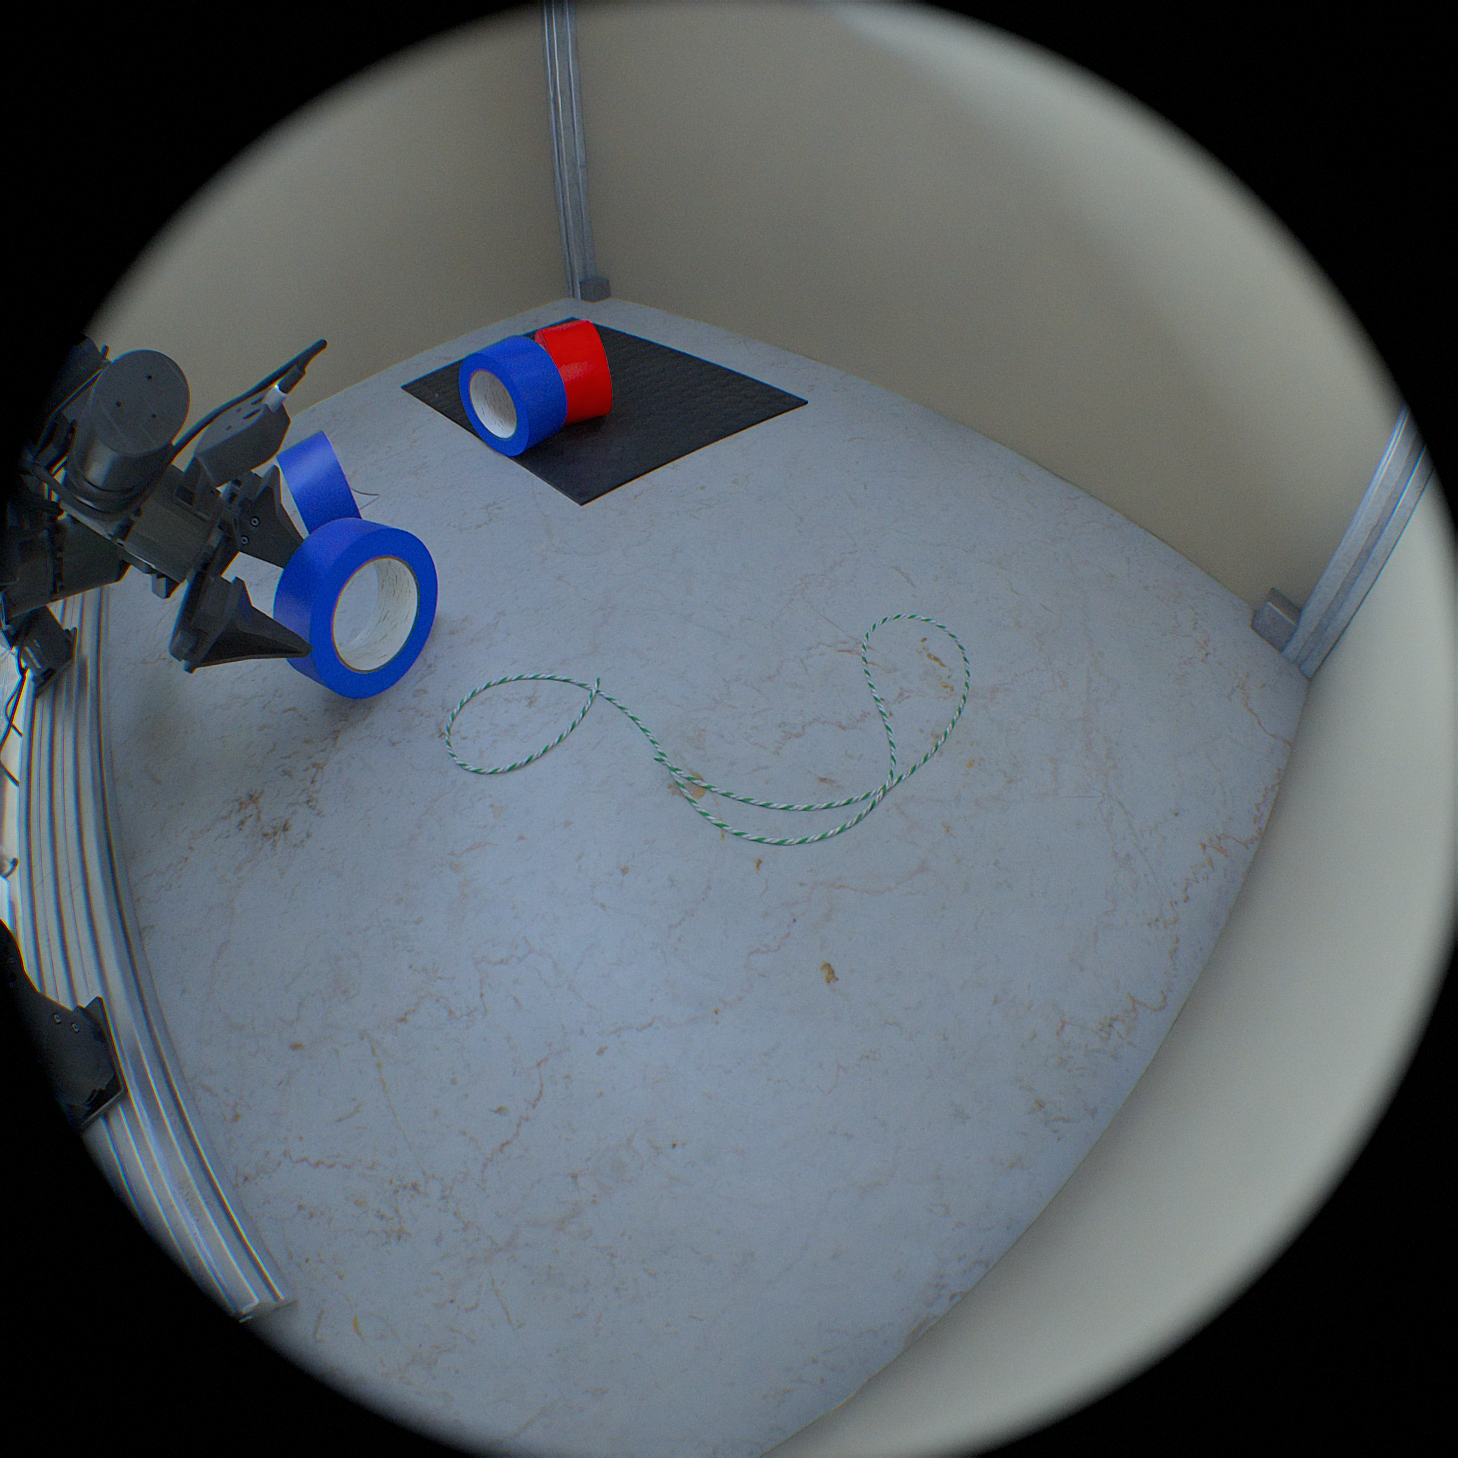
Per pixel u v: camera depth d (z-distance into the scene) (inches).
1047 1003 12.34
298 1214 9.35
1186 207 12.34
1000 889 13.96
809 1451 6.15
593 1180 10.57
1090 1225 7.55
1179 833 14.49
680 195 27.97
